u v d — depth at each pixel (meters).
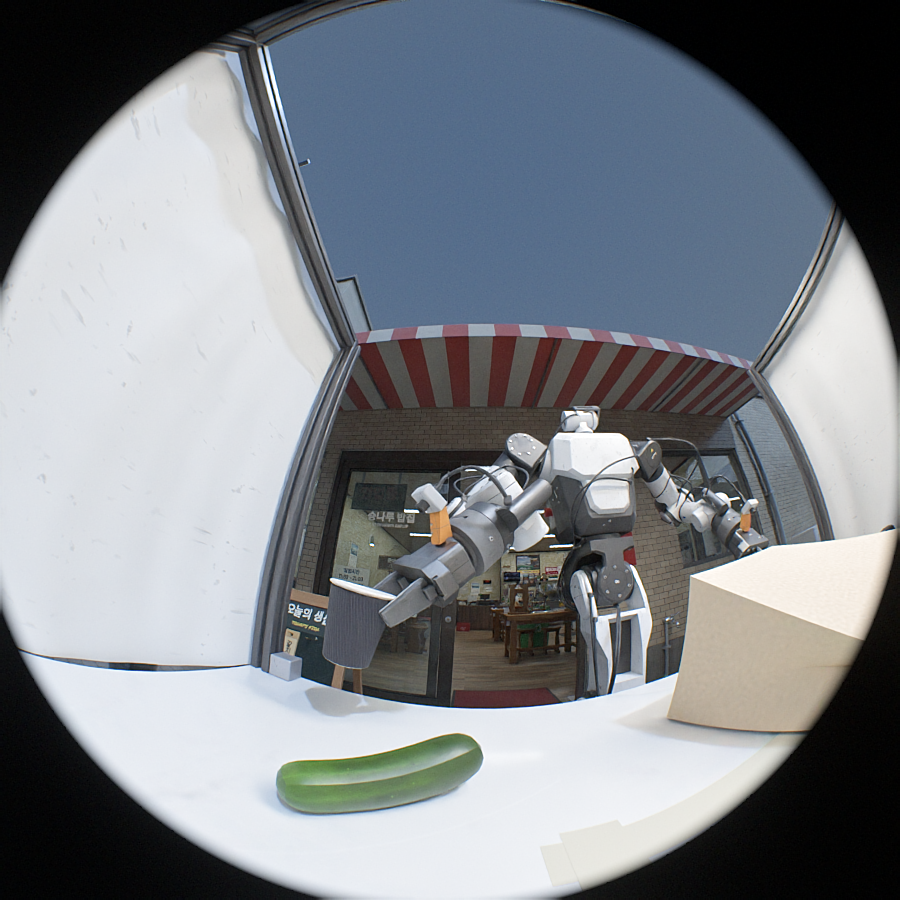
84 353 0.094
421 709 0.257
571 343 1.626
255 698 0.180
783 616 0.063
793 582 0.085
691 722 0.091
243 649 0.275
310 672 0.786
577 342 1.608
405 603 0.249
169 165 0.089
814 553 0.097
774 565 0.133
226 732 0.097
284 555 0.373
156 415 0.198
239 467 0.349
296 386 0.494
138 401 0.170
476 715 0.240
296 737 0.134
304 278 0.474
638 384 1.925
